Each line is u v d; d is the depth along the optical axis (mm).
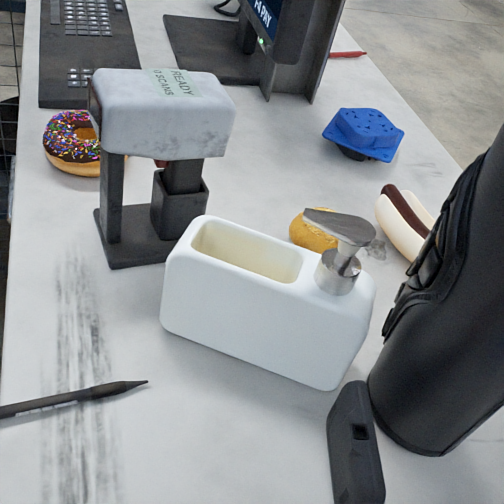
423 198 778
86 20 930
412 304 421
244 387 497
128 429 447
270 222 673
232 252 499
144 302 545
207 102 483
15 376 461
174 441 448
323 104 923
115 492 410
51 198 626
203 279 457
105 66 831
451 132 3212
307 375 495
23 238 574
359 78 1027
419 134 914
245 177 730
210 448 449
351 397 430
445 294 378
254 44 960
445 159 871
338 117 810
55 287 536
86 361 484
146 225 604
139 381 472
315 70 886
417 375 427
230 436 460
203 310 482
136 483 418
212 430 461
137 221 606
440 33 4433
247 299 456
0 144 1951
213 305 474
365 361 546
